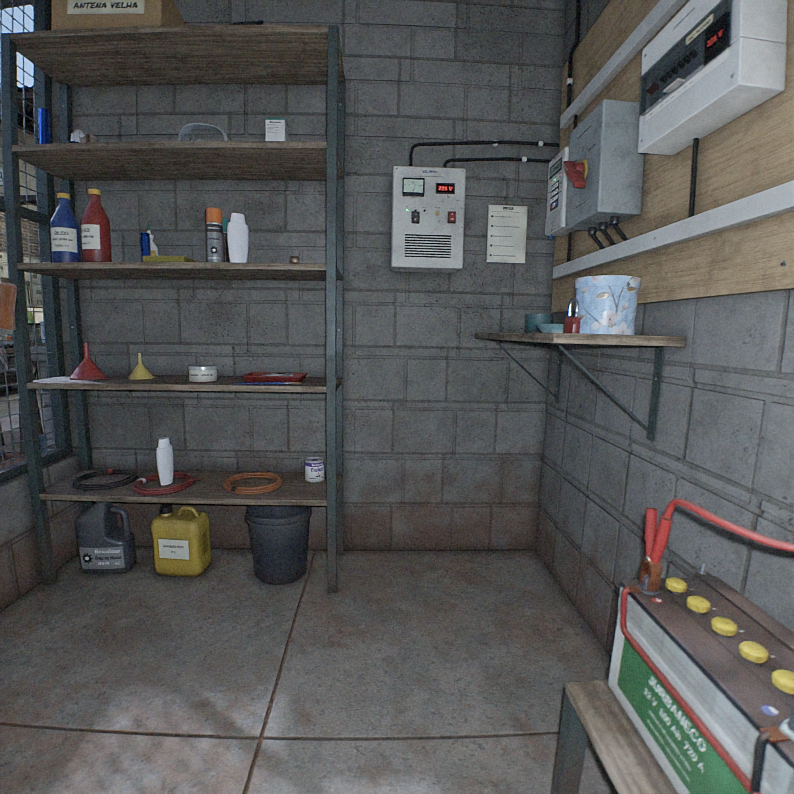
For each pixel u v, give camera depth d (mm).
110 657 1145
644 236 1000
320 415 1706
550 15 1513
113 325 1628
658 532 637
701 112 733
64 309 1613
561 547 1545
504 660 1185
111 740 897
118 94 1504
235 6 1475
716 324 830
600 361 1301
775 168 667
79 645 1182
